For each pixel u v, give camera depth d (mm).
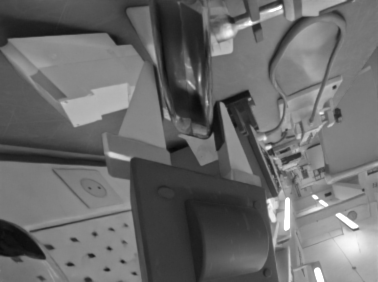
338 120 600
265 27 231
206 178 94
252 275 108
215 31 165
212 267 79
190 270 83
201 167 504
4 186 247
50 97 160
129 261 410
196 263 82
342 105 1813
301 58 323
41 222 270
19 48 140
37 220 267
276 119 592
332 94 523
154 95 96
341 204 5306
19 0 131
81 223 347
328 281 3322
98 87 170
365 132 1887
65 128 275
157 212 77
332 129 1938
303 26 241
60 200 301
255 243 92
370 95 1726
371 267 3259
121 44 187
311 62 346
